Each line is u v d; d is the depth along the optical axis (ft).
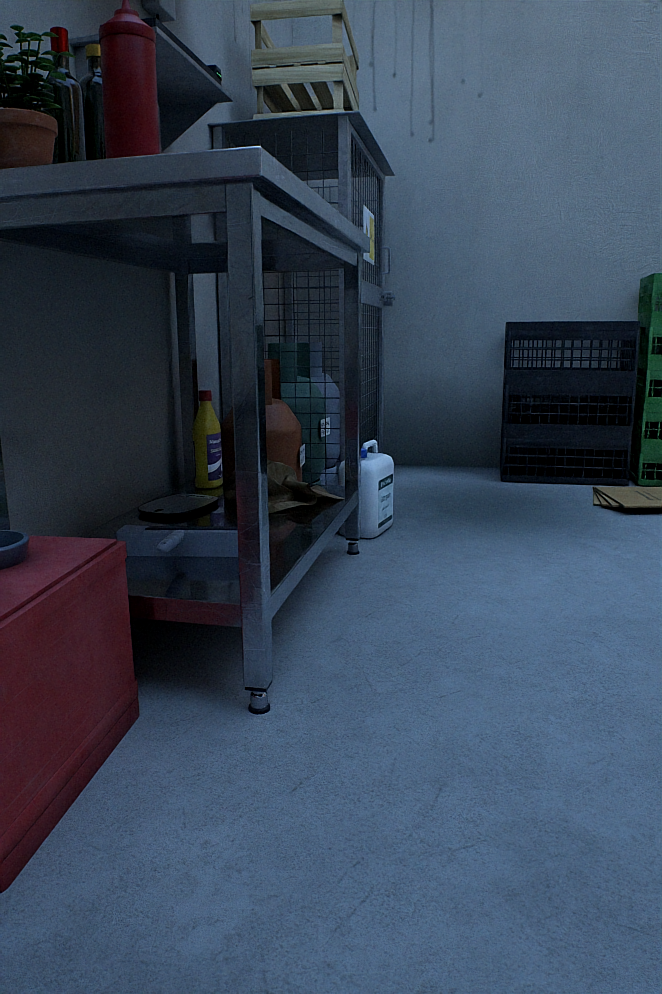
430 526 7.370
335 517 5.336
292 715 3.719
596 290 9.782
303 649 4.510
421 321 10.409
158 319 6.203
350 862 2.654
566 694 3.889
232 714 3.734
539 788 3.076
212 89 5.638
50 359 4.660
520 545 6.668
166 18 5.822
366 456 6.868
